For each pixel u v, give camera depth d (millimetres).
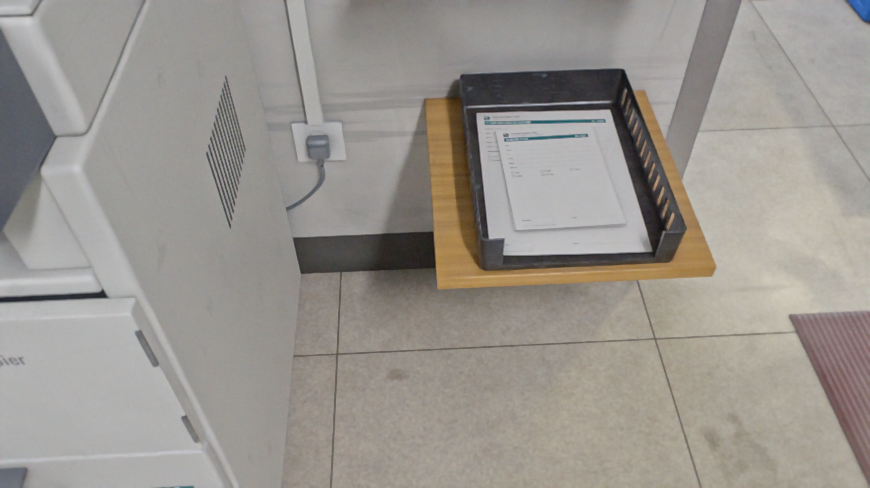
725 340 1367
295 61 1110
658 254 914
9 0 436
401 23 1071
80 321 578
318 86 1143
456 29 1084
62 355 611
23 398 657
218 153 842
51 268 574
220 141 852
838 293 1440
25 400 660
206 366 759
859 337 1362
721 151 1729
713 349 1353
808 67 1958
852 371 1313
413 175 1298
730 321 1396
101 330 588
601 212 982
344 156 1244
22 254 560
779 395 1288
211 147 814
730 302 1427
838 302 1425
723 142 1751
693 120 1234
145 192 607
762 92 1885
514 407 1275
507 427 1249
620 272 926
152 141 629
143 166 605
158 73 651
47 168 488
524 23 1082
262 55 1099
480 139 1092
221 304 827
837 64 1967
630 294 1442
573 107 1144
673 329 1384
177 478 794
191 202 732
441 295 1443
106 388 652
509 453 1217
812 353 1339
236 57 952
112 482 793
